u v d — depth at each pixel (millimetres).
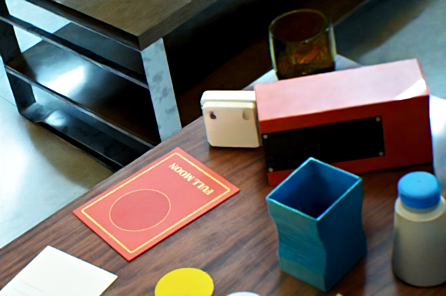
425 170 1228
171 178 1317
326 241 1083
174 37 2689
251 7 2717
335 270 1114
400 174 1232
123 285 1194
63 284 1214
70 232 1285
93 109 2524
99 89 2584
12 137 2798
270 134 1222
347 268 1130
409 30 2766
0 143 2789
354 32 2816
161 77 2273
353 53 2743
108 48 2720
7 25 2745
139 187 1317
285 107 1221
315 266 1108
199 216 1253
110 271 1216
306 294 1121
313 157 1238
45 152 2713
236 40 2614
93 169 2613
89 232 1277
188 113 2425
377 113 1198
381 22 2823
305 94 1231
